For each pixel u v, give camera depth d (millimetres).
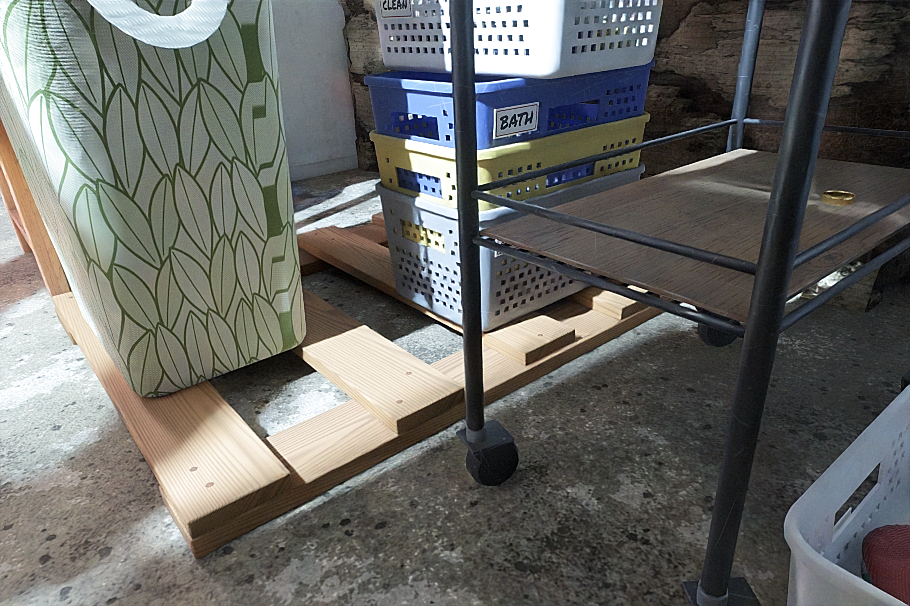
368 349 734
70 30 495
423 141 701
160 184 579
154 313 616
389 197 777
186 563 506
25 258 1203
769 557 487
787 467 579
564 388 713
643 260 392
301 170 1697
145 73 539
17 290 1056
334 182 1661
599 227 364
